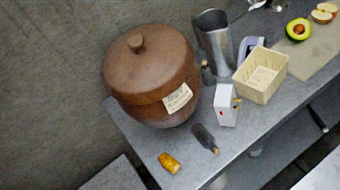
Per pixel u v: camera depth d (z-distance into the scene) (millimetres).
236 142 888
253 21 1118
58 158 1232
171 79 749
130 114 854
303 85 928
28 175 1196
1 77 909
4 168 1111
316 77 931
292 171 1375
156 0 1051
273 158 1264
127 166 1310
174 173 868
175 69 754
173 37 803
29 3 833
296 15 1078
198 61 1089
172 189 866
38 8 853
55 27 910
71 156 1266
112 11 982
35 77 969
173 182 876
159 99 763
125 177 1285
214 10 906
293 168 1380
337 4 1051
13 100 974
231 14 1167
